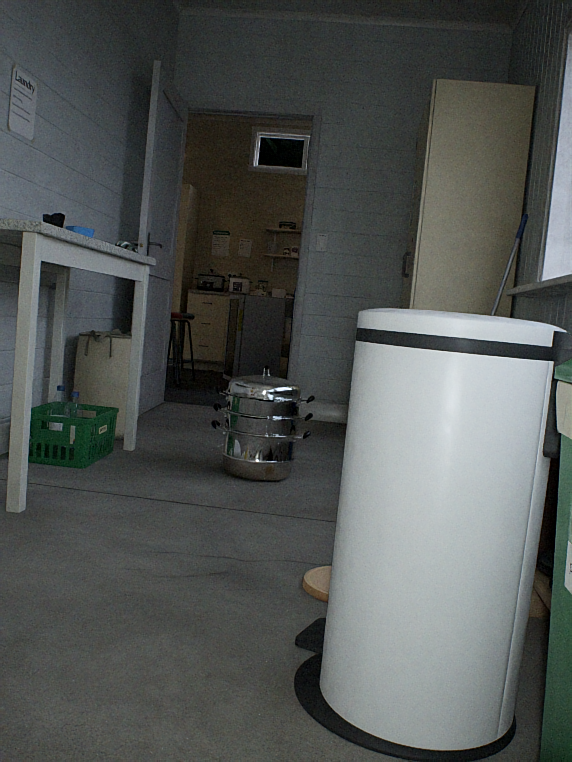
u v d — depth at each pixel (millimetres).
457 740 1064
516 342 1013
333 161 4619
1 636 1326
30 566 1692
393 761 1055
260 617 1535
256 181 8233
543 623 1639
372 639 1088
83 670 1235
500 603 1059
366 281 4655
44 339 3175
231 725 1112
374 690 1086
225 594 1644
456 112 3611
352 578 1123
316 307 4704
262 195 8238
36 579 1617
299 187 8184
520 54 4123
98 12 3352
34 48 2776
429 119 3631
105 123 3607
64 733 1044
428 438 1033
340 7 4403
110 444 3107
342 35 4549
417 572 1048
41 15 2799
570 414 770
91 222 3573
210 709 1153
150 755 1014
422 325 1032
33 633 1353
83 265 2424
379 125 4569
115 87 3686
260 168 8200
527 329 1017
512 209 3618
